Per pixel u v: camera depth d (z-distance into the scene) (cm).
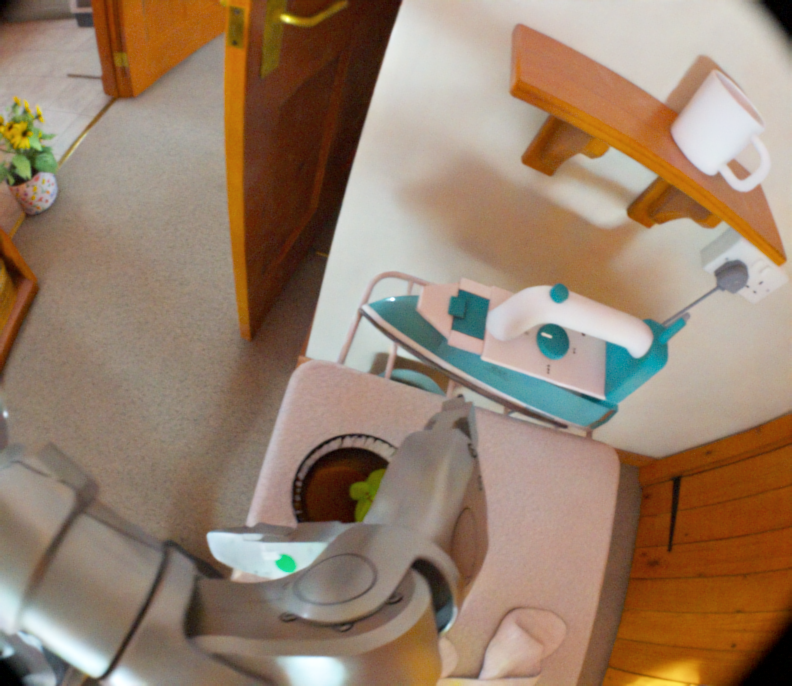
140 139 152.5
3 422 11.6
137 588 9.4
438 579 15.9
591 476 44.4
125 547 10.2
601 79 33.9
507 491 41.8
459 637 34.9
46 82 155.2
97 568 8.9
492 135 49.0
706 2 24.2
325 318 101.9
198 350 127.6
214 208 147.5
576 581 39.3
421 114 48.9
